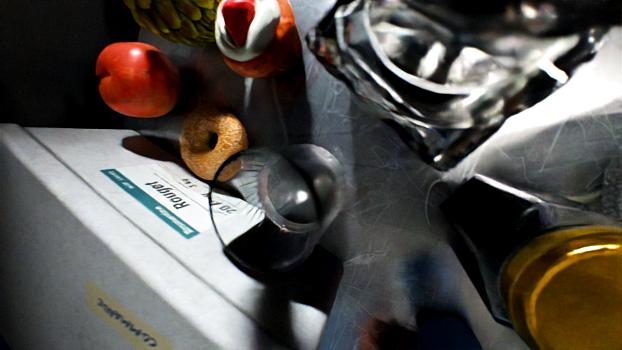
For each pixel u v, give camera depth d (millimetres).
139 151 254
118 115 650
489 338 182
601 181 148
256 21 155
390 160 197
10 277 200
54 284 167
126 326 135
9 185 180
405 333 206
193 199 210
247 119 243
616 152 141
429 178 187
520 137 163
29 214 170
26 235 177
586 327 77
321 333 141
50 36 458
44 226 162
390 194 200
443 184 184
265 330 125
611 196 145
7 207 186
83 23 498
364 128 202
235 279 145
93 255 141
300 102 221
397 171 196
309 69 214
